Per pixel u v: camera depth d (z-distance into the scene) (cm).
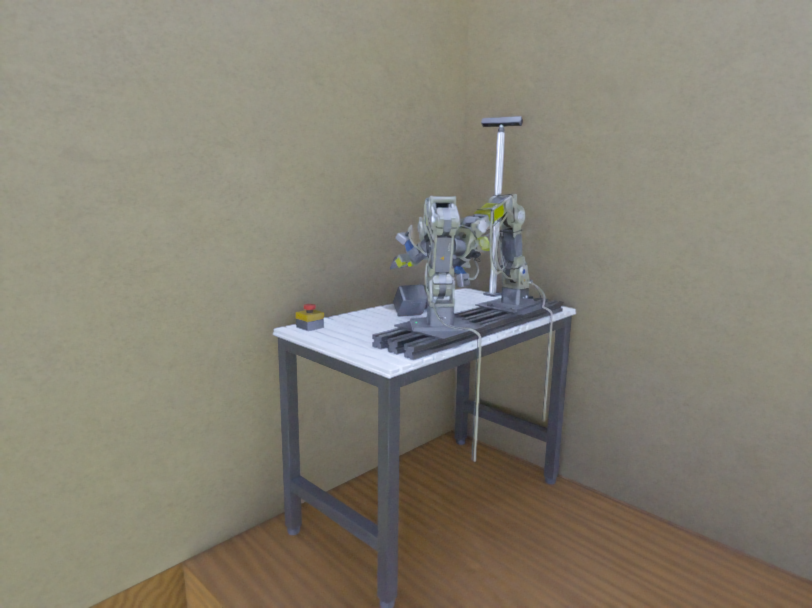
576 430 228.8
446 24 226.0
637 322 203.7
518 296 194.7
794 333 169.7
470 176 247.0
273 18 171.1
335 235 203.2
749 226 173.7
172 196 158.1
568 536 197.2
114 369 154.8
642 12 186.2
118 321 153.3
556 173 217.4
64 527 152.4
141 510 167.6
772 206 168.6
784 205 166.5
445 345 160.7
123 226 150.0
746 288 177.0
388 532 155.9
